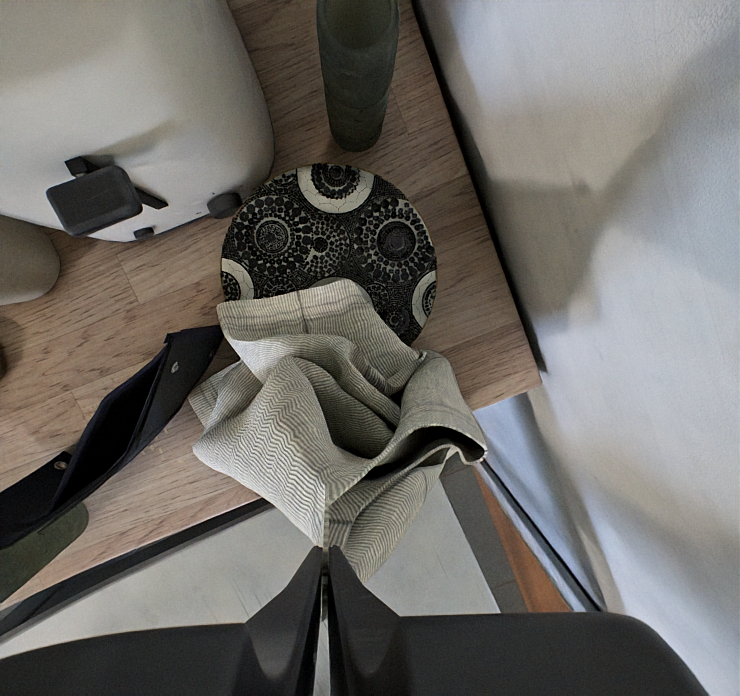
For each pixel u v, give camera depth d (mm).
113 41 169
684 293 195
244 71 261
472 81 316
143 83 181
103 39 168
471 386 388
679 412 232
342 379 299
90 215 201
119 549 391
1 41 168
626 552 385
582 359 318
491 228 392
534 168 278
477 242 372
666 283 203
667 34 161
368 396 291
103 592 400
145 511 388
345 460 216
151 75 180
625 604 447
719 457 217
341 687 75
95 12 167
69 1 167
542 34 222
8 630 417
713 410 207
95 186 199
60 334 366
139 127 198
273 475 199
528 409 503
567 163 241
